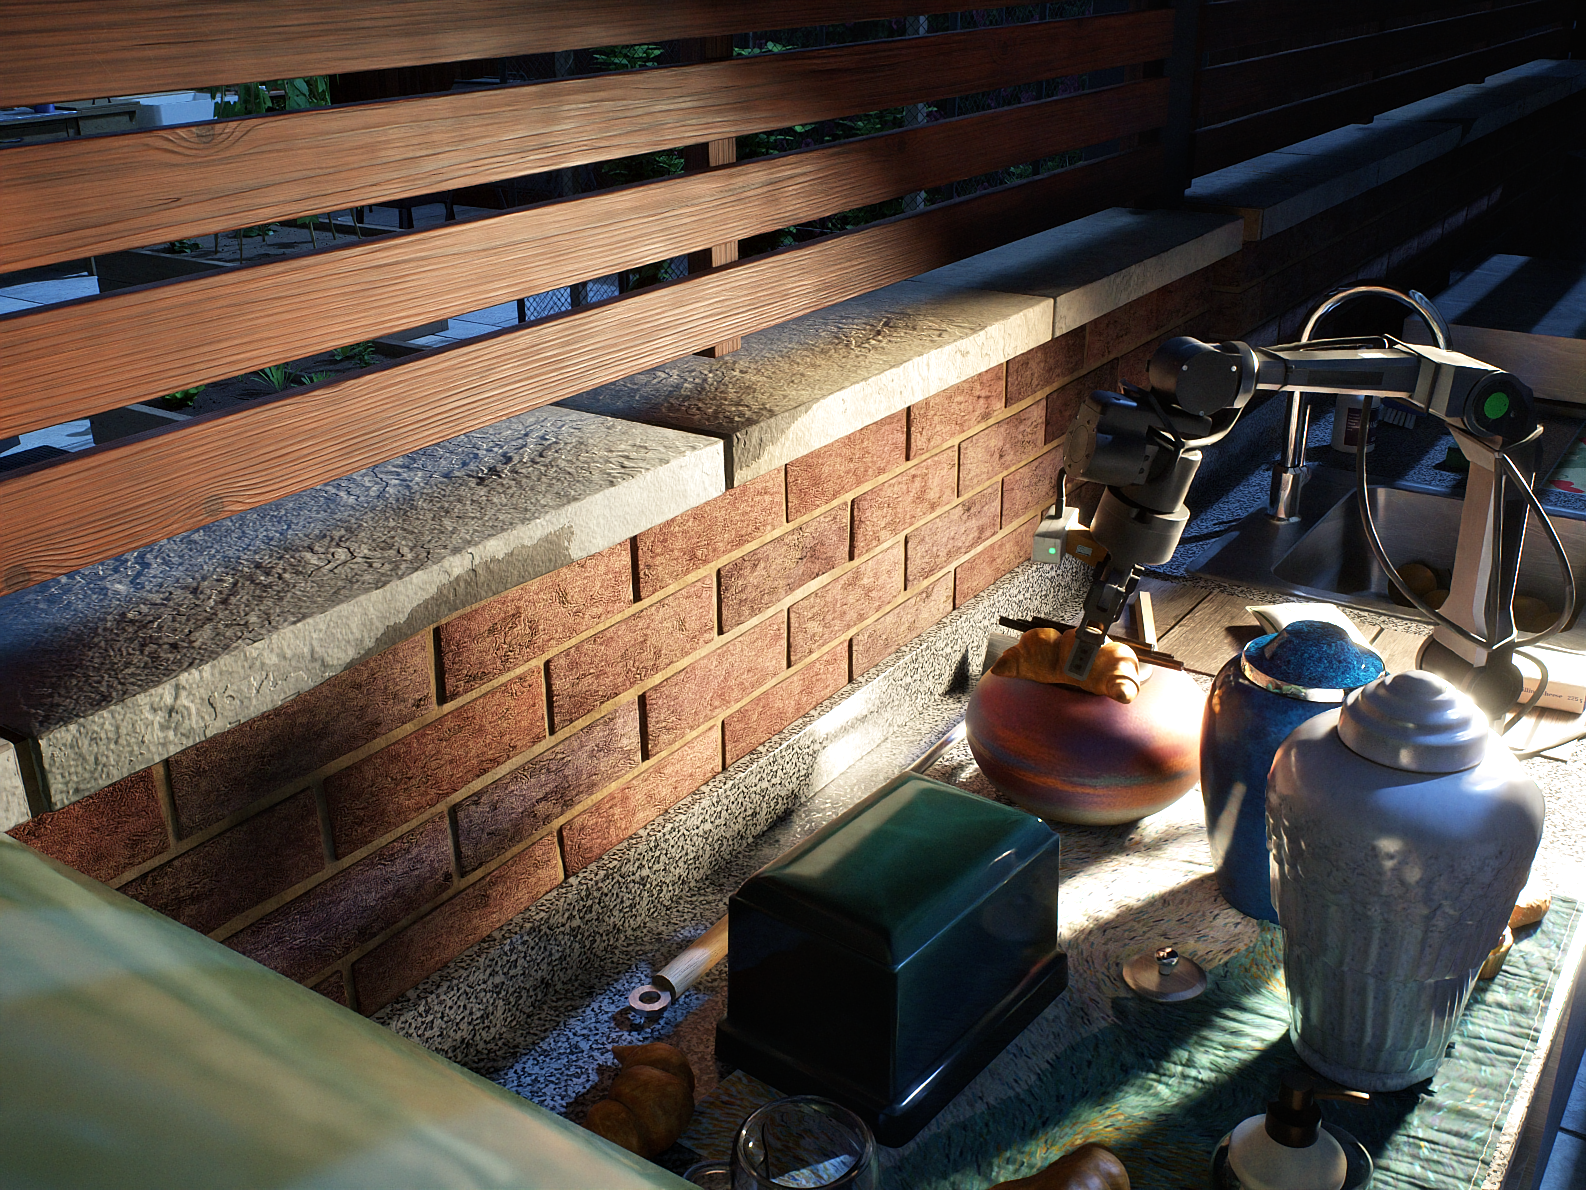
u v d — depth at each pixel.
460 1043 1.204
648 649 1.340
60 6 0.893
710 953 1.306
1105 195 2.148
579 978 1.312
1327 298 2.141
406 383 1.170
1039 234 2.166
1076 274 1.917
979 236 1.870
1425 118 3.389
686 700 1.402
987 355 1.686
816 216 1.575
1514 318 2.869
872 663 1.678
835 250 1.617
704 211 1.423
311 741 1.049
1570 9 4.666
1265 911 1.360
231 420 1.049
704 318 1.457
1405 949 1.082
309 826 1.061
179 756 0.963
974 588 1.851
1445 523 2.387
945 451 1.717
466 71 10.454
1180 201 2.409
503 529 1.124
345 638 1.013
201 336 1.016
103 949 0.549
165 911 0.976
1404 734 1.068
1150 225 2.215
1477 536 1.450
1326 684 1.278
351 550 1.091
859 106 1.598
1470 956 1.091
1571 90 4.287
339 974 1.113
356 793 1.091
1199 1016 1.250
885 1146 1.125
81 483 0.967
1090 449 1.312
